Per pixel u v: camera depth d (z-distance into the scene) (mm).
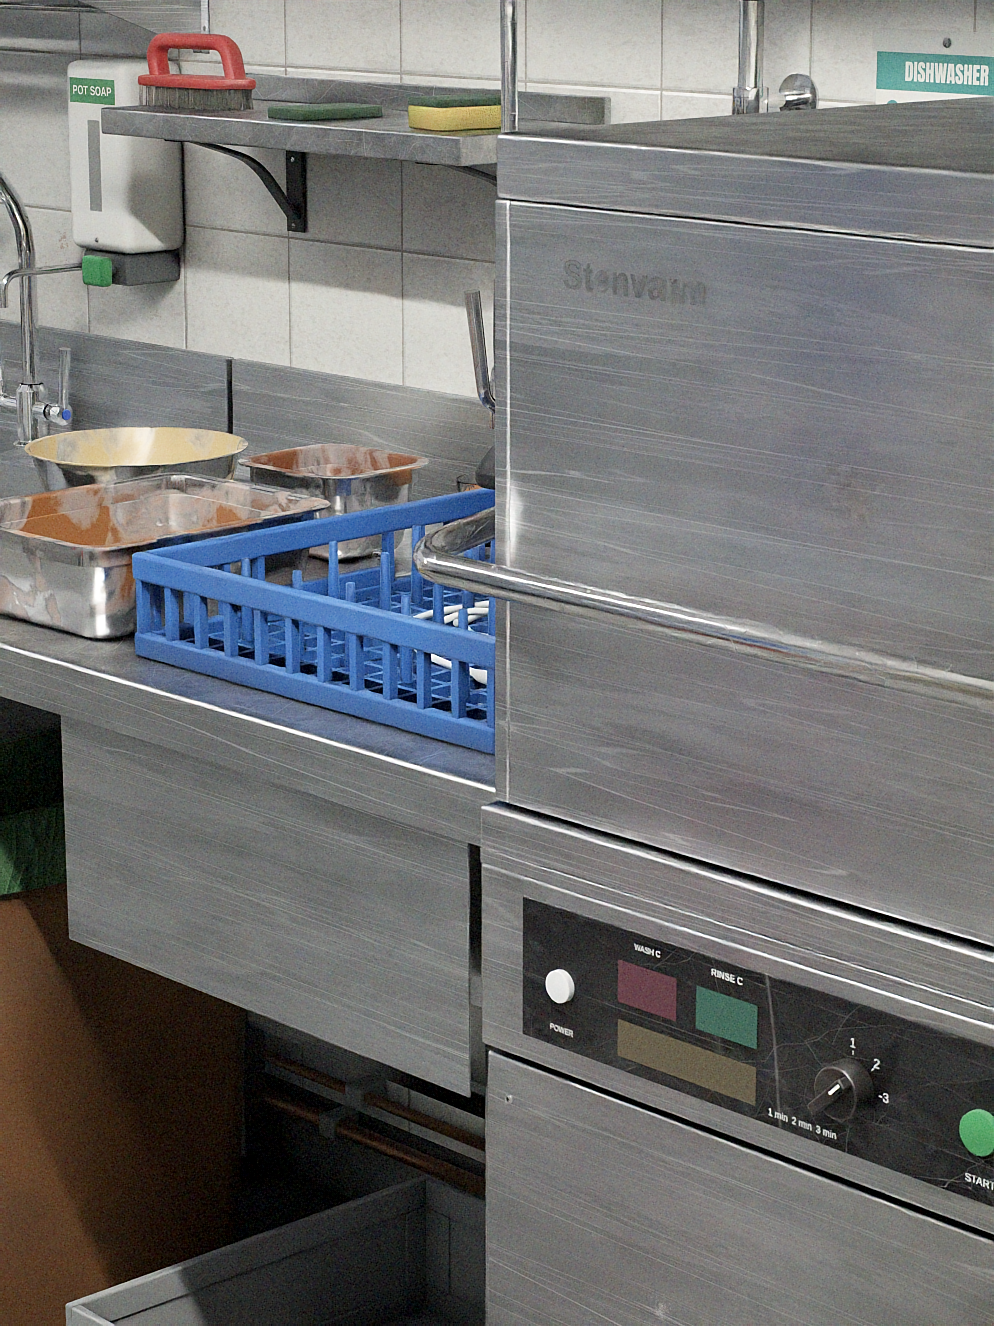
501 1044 2446
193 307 3789
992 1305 2126
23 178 3998
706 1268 2326
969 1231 2133
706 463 2195
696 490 2207
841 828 2162
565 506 2306
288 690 2731
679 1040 2296
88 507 3178
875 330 2064
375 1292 3487
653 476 2235
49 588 2959
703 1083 2285
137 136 3458
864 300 2066
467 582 2277
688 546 2222
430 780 2514
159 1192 3466
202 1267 3298
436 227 3450
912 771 2107
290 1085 3914
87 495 3175
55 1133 3337
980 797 2068
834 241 2076
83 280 3738
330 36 3523
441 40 3393
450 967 2558
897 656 2002
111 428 3552
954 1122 2115
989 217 1980
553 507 2316
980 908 2084
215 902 2778
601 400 2260
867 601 2109
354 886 2631
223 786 2740
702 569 2216
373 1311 3486
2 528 2972
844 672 2028
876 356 2067
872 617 2109
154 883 2841
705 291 2168
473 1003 2702
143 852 2845
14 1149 3301
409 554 3330
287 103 3559
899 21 2937
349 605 2655
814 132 2289
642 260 2206
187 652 2827
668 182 2175
